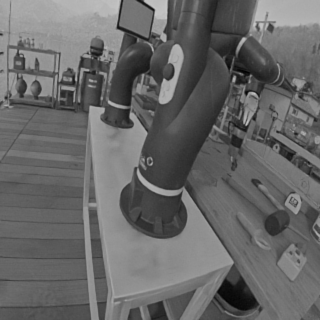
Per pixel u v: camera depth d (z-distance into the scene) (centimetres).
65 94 336.2
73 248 120.9
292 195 71.7
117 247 37.3
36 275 95.4
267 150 254.4
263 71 59.9
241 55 65.8
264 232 53.4
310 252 49.8
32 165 178.1
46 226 126.7
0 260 92.1
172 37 71.3
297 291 35.7
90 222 145.6
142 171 43.7
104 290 104.3
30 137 222.3
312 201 123.5
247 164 106.8
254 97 94.9
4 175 151.0
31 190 149.7
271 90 762.4
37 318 77.6
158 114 39.5
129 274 33.0
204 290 46.8
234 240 46.9
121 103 94.0
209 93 36.6
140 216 45.2
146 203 44.0
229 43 62.6
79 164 208.3
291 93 668.3
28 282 90.1
